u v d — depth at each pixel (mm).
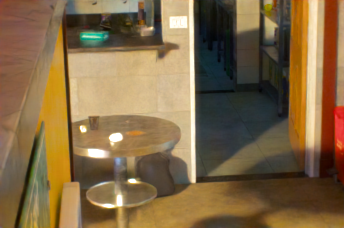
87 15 9215
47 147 1080
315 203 6313
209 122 8469
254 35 9481
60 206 1315
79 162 6644
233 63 9674
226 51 10386
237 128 8247
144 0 9257
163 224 5985
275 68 9167
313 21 6522
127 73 6491
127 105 6559
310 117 6749
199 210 6225
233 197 6465
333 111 6600
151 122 4923
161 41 6411
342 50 6607
